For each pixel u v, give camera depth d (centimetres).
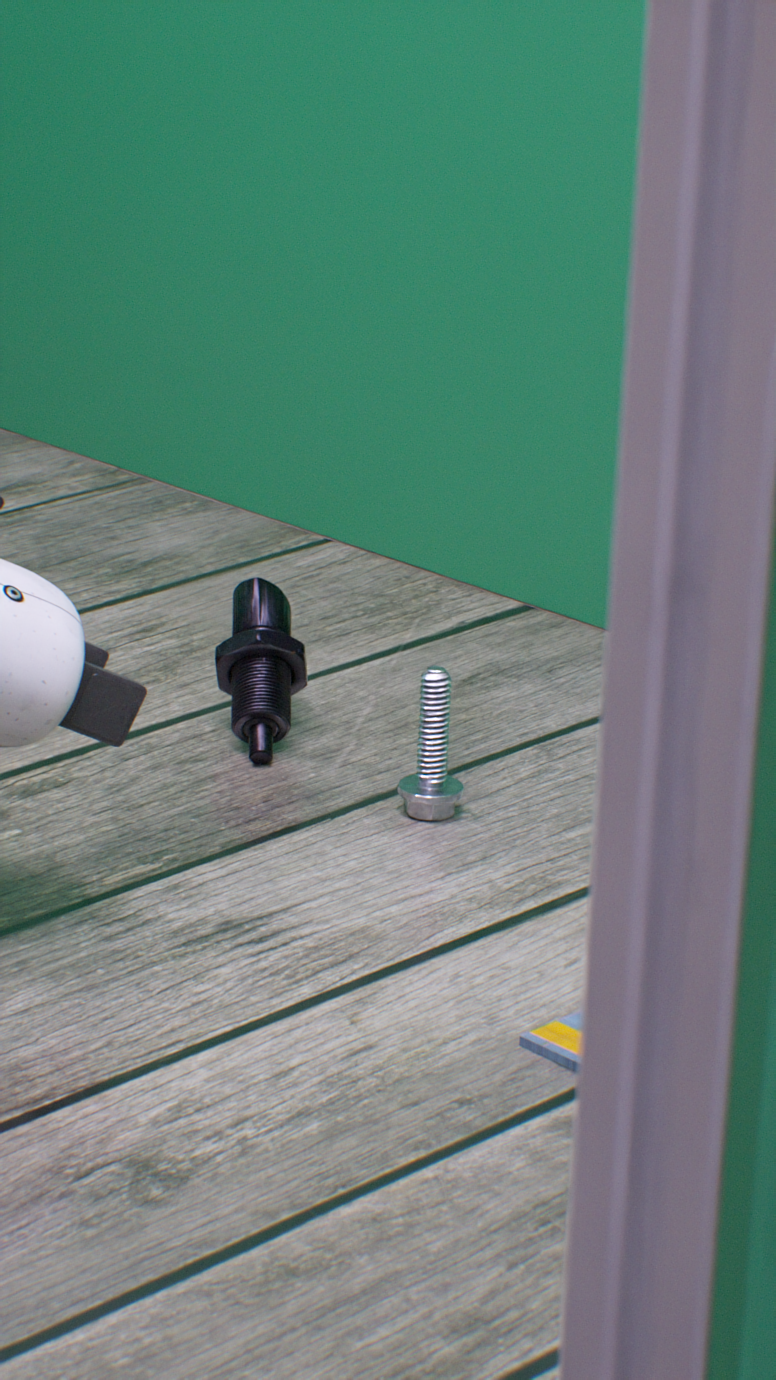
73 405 159.0
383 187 144.0
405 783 123.7
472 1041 108.1
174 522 151.6
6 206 159.1
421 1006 110.2
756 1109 39.3
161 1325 92.6
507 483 143.1
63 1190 98.8
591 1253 41.5
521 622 141.9
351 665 136.9
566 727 131.8
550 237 138.8
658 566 38.6
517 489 142.8
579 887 118.8
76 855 119.6
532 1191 99.8
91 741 128.8
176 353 154.0
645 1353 41.9
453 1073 106.1
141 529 150.6
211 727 130.5
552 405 140.6
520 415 141.9
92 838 120.9
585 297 138.3
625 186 135.9
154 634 139.1
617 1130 40.8
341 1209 98.5
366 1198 99.1
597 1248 41.4
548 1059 107.2
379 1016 109.4
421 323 144.3
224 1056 106.6
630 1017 40.3
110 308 156.1
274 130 147.3
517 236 139.9
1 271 160.2
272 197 148.2
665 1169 40.5
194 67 149.5
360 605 143.0
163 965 112.1
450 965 112.9
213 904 116.4
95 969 111.7
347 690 134.4
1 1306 93.1
